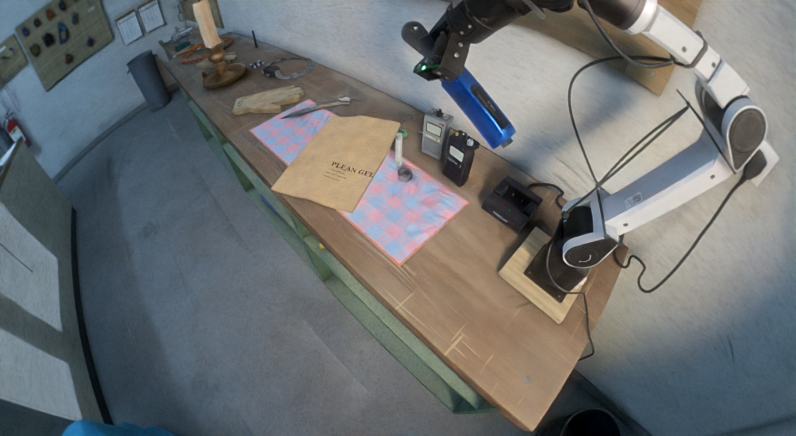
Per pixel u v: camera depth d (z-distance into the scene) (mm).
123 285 1250
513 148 677
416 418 1000
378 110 800
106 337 1073
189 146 1900
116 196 1635
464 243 553
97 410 772
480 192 627
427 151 681
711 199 352
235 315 1206
